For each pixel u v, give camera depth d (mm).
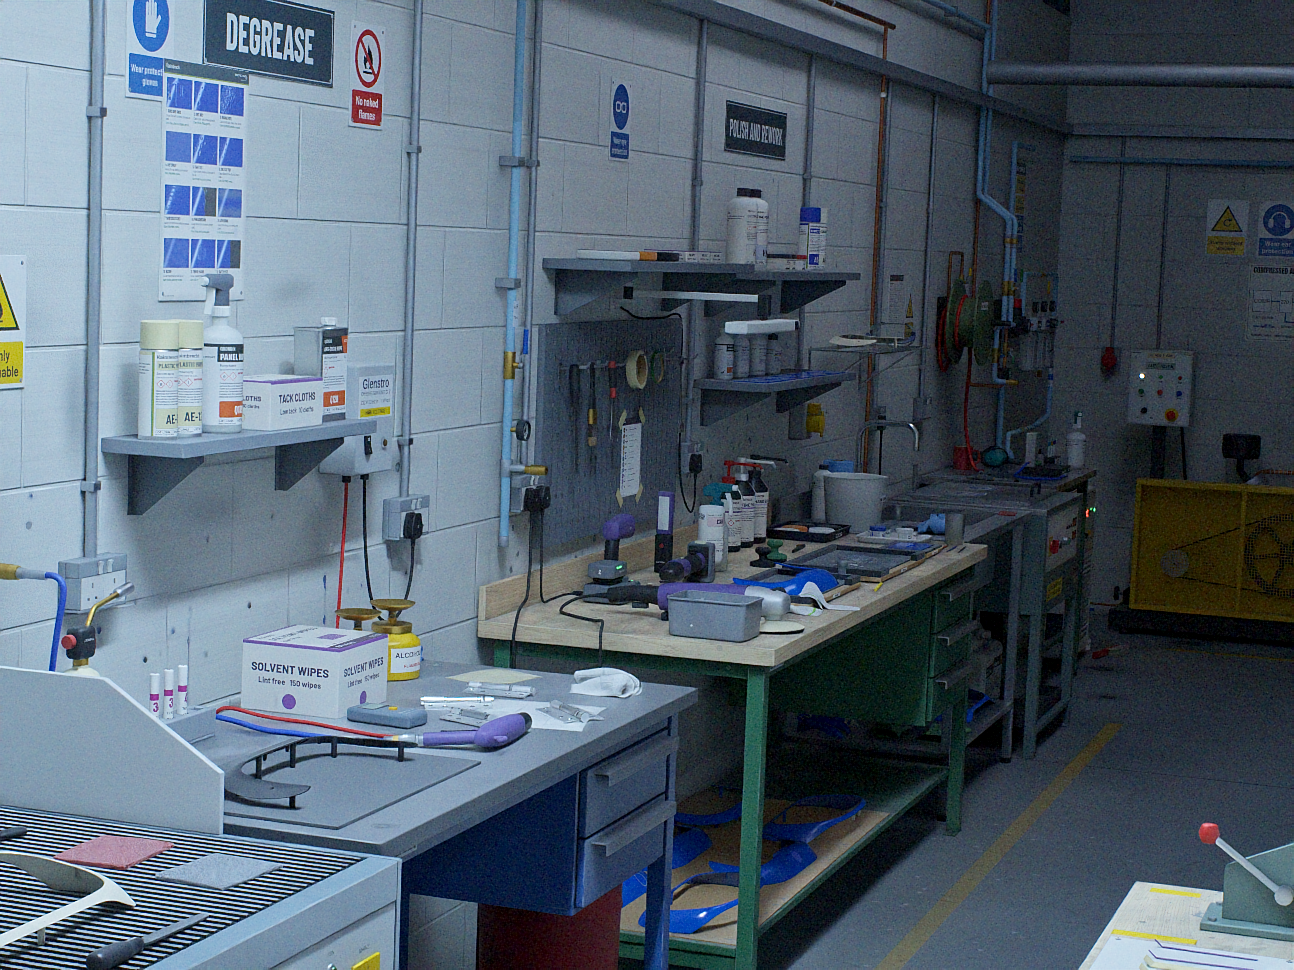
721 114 6994
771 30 7224
